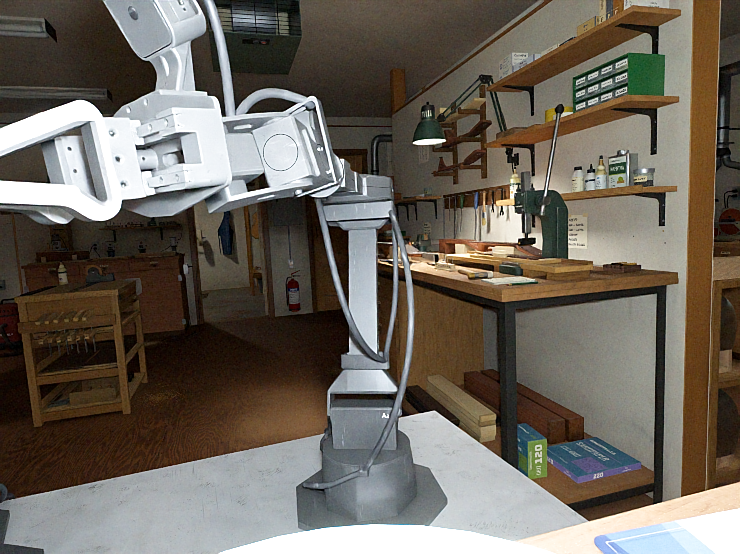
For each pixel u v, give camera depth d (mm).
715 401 1729
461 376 2825
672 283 1647
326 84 4634
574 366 2224
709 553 302
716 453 1818
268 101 5147
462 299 2779
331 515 623
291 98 383
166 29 259
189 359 4232
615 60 1632
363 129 6161
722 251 3428
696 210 1620
